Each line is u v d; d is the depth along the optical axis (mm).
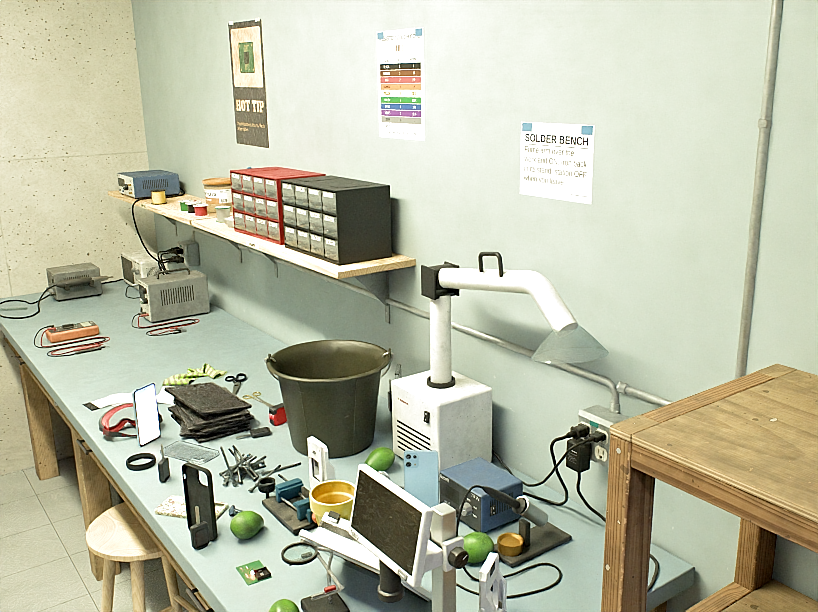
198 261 3599
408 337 2318
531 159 1784
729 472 999
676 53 1441
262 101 2818
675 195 1494
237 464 1953
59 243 3797
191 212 3033
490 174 1906
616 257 1635
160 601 2898
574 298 1751
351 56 2308
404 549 1185
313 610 1444
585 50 1608
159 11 3484
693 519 1590
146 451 2129
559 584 1543
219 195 3027
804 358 1342
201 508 1711
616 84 1561
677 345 1549
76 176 3778
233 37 2921
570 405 1819
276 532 1736
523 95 1772
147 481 1968
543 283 1583
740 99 1356
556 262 1777
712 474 1010
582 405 1788
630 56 1523
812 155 1273
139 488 1934
